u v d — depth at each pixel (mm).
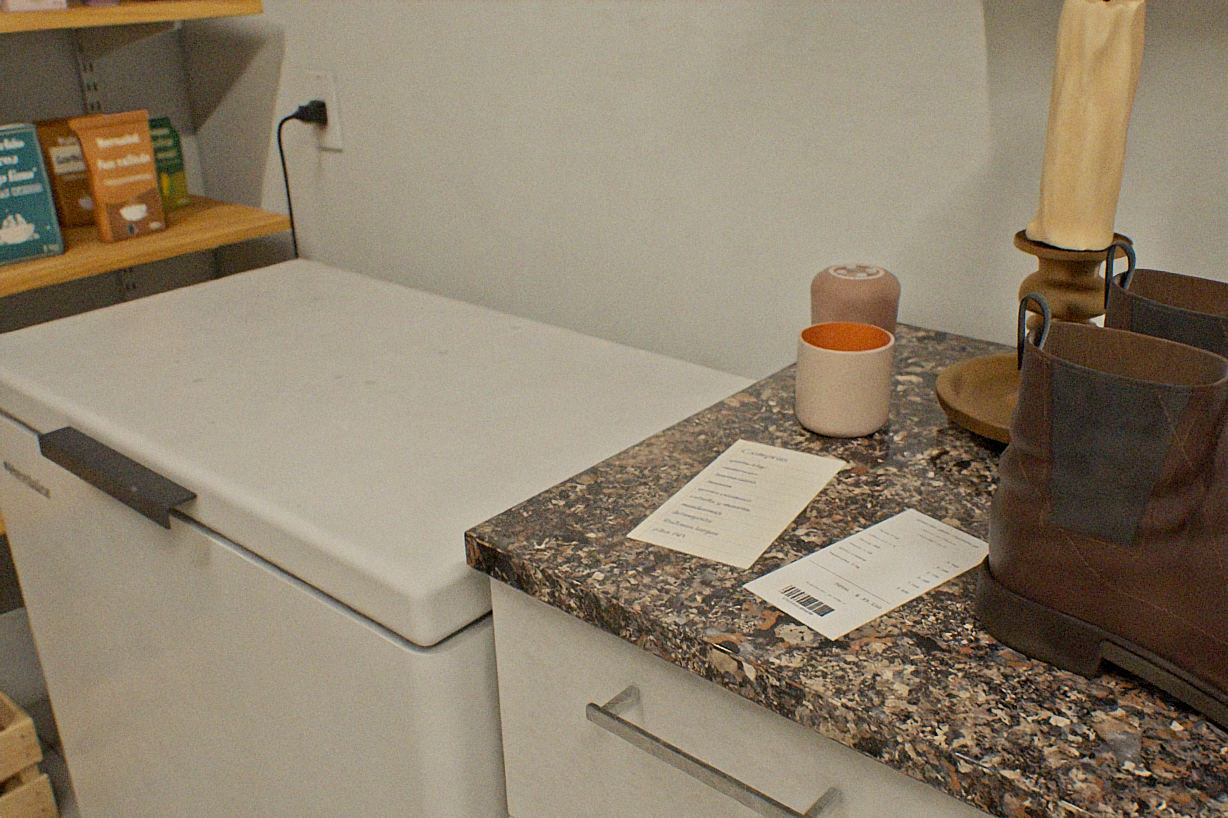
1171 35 980
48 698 2127
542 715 870
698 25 1295
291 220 1809
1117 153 856
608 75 1405
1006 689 640
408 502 979
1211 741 595
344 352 1339
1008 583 670
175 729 1295
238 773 1210
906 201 1192
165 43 2013
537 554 792
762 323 1366
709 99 1317
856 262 1254
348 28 1708
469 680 919
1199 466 588
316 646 997
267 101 1907
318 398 1207
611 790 841
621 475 904
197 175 2117
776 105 1260
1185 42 974
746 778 738
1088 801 557
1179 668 609
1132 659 623
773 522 826
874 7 1149
